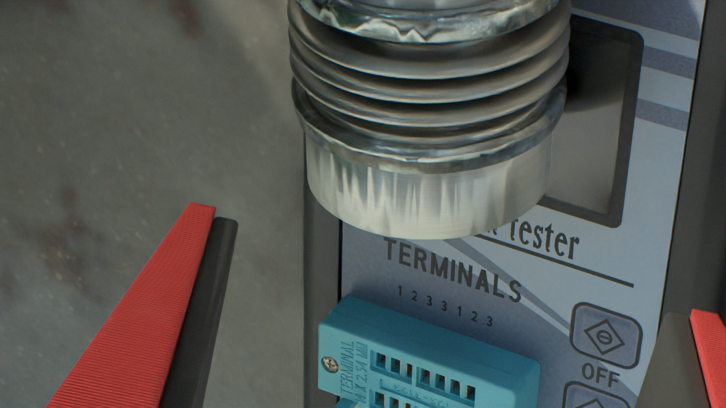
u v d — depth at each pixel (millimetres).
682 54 245
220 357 359
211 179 335
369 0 223
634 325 273
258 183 330
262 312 347
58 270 370
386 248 289
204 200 339
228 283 347
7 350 392
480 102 231
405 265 289
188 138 332
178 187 340
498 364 285
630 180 259
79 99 341
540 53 233
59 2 330
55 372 388
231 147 328
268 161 326
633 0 244
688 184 254
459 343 289
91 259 363
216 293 138
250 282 344
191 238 143
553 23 232
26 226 367
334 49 229
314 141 241
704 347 145
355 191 241
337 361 296
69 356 382
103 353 124
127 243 355
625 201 262
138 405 119
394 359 293
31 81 345
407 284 291
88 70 336
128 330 128
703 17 240
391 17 221
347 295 298
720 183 252
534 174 243
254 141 325
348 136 235
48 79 342
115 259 359
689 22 242
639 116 253
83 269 366
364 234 290
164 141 336
